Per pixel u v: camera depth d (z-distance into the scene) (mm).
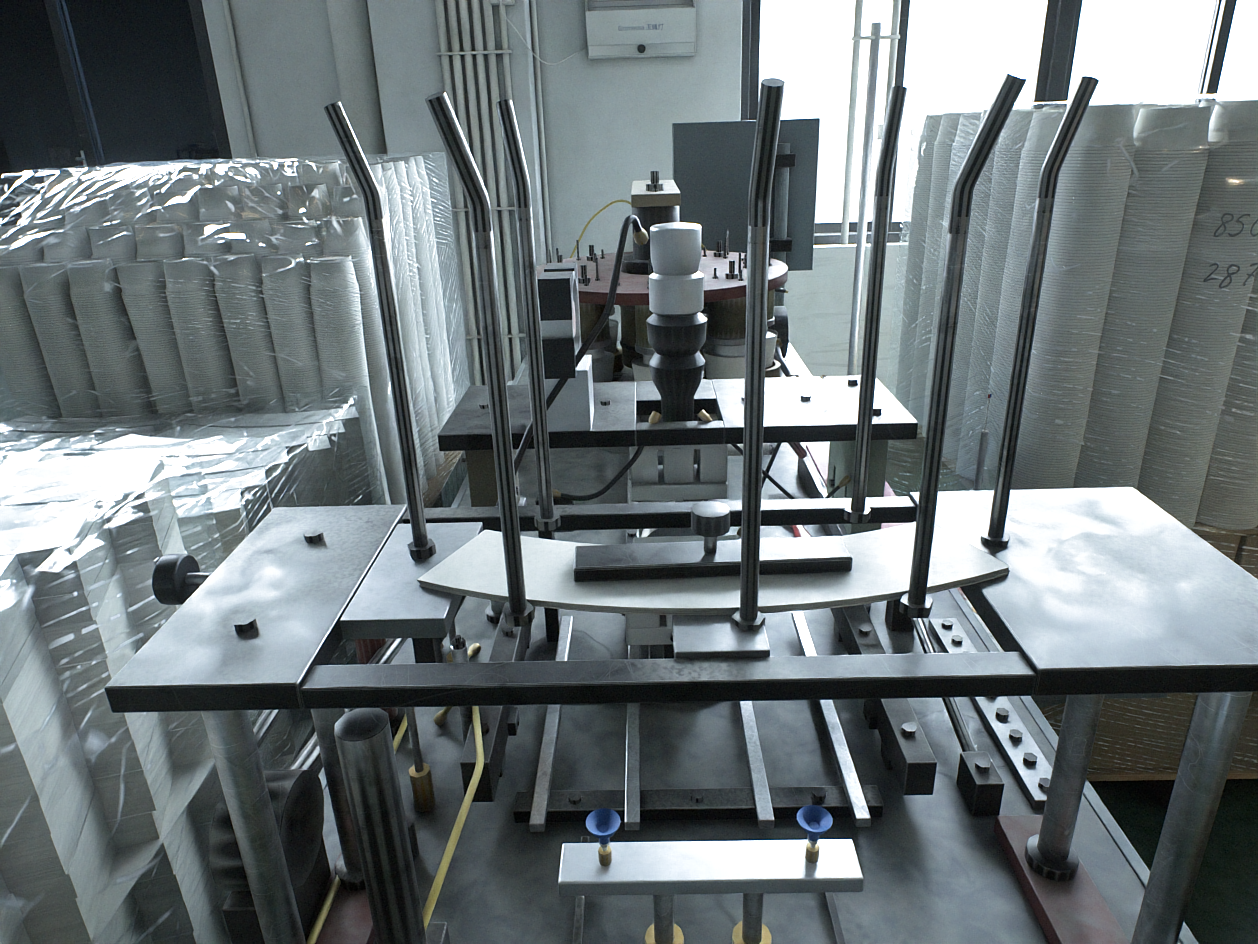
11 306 2043
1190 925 1850
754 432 500
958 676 503
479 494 1208
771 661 522
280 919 639
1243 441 1817
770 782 962
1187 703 2045
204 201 2164
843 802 906
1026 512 695
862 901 812
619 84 3746
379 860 646
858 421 671
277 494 1547
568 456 1929
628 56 3618
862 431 670
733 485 1746
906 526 666
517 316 3778
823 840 749
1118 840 868
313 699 514
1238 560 1905
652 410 1262
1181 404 1790
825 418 1153
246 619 568
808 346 4185
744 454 510
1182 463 1827
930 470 526
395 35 3357
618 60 3710
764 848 743
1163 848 615
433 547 658
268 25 3674
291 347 2052
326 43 3698
